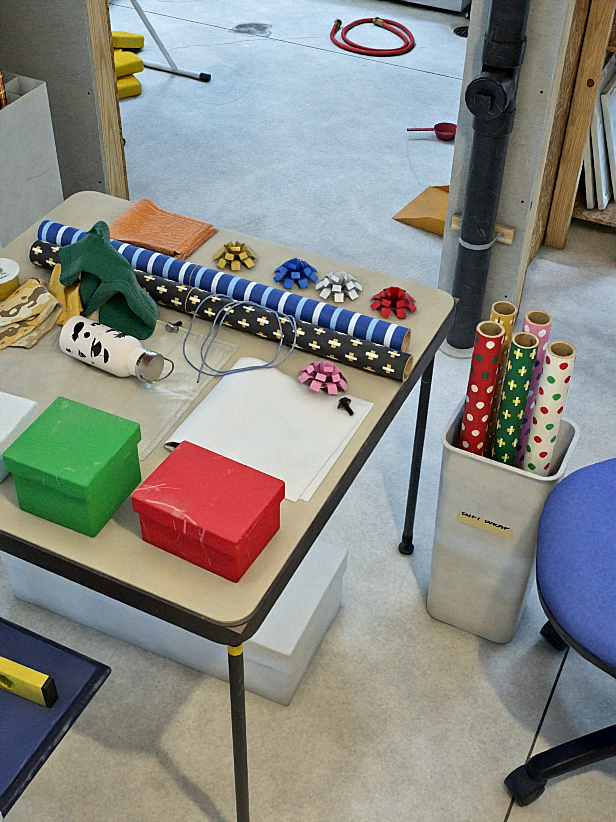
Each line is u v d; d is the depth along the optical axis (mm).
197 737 2054
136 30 4648
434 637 2241
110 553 1477
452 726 2082
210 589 1433
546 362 1762
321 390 1746
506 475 1910
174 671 2166
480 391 1855
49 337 1841
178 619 1435
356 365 1778
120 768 2002
